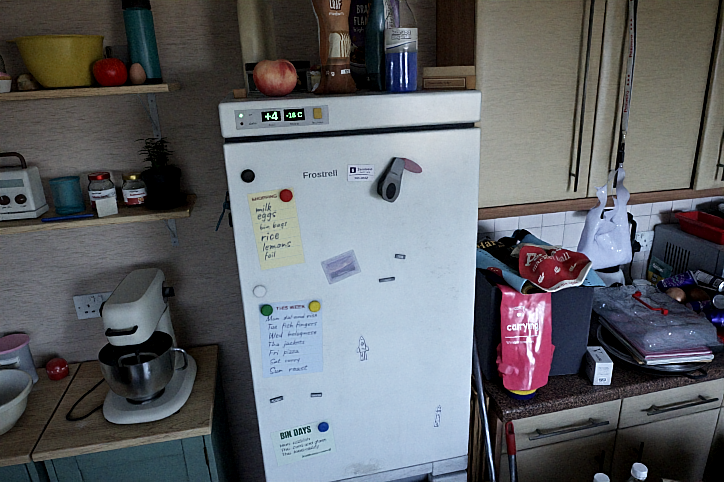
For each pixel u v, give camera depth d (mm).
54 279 1628
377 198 1096
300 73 1233
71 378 1627
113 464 1388
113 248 1639
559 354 1505
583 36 1426
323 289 1135
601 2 1408
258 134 1002
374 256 1137
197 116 1570
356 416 1263
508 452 1430
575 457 1546
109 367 1338
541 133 1492
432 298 1204
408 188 1104
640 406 1539
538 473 1532
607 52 1460
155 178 1430
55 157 1517
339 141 1040
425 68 1138
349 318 1172
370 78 1180
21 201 1383
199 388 1552
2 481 1329
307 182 1052
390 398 1268
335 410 1244
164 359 1395
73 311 1674
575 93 1476
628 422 1550
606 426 1533
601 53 1464
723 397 1626
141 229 1640
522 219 1927
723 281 1690
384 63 1156
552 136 1503
